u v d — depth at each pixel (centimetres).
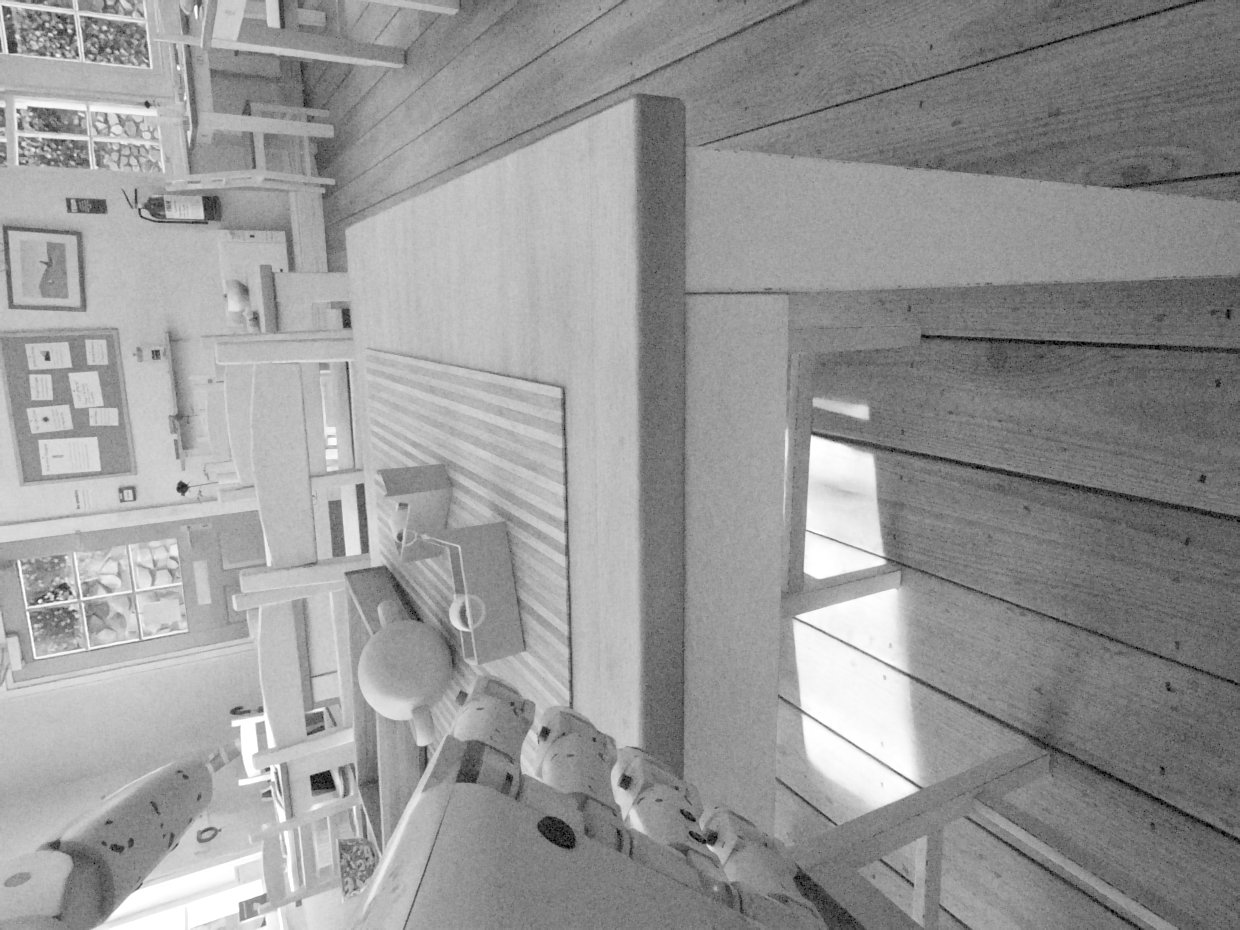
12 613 471.8
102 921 11.1
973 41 101.3
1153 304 86.1
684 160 37.9
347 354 113.6
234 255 489.8
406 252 72.8
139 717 515.4
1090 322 92.3
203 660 526.0
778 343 45.5
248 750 415.2
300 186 493.6
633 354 38.7
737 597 47.2
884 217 47.0
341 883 98.6
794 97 130.5
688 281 41.1
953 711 115.5
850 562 130.7
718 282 42.0
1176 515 86.3
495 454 56.8
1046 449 98.6
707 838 16.4
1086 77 89.6
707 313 42.8
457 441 64.4
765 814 51.4
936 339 111.3
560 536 48.2
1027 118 96.1
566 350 45.2
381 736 82.1
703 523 45.0
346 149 435.5
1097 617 95.1
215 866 422.4
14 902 9.7
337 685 220.1
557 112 206.5
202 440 426.6
